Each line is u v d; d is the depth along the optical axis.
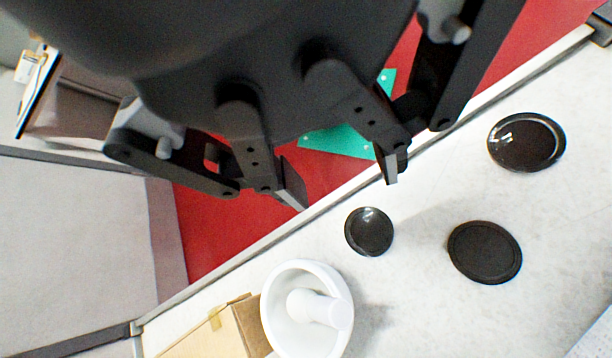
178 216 1.778
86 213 1.319
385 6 0.055
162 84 0.063
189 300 0.382
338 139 1.180
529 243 0.187
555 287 0.174
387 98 0.106
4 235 1.012
